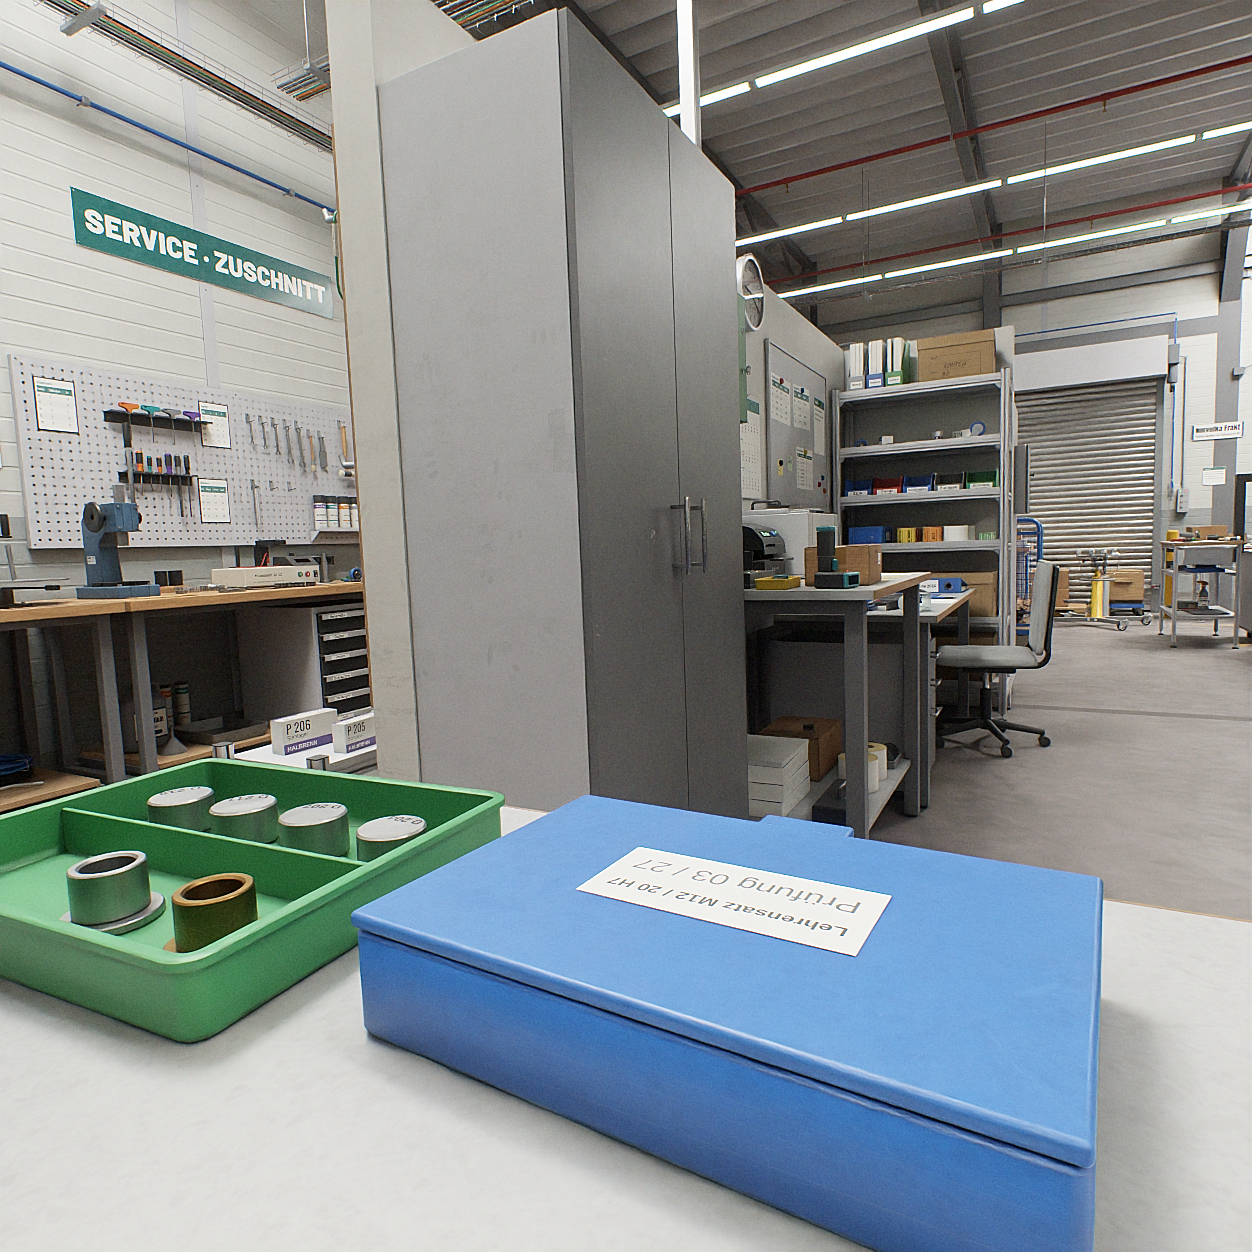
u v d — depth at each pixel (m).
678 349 1.742
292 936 0.273
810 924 0.224
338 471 4.667
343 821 0.386
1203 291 9.185
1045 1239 0.146
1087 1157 0.141
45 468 3.317
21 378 3.236
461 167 1.466
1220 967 0.267
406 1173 0.191
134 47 3.482
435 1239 0.172
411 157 1.520
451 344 1.519
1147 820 2.785
